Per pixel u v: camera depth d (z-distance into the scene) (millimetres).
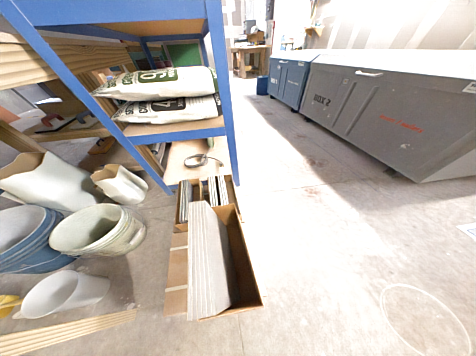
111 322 452
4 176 691
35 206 654
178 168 1037
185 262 584
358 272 618
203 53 1253
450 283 577
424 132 794
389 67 883
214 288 292
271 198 936
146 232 788
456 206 832
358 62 1060
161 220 852
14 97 2629
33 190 683
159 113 632
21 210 664
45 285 517
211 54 5508
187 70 576
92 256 717
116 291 607
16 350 268
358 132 1158
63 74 424
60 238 597
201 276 306
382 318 514
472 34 1011
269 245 718
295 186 1005
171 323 528
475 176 999
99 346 495
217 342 489
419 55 858
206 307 269
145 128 670
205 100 643
